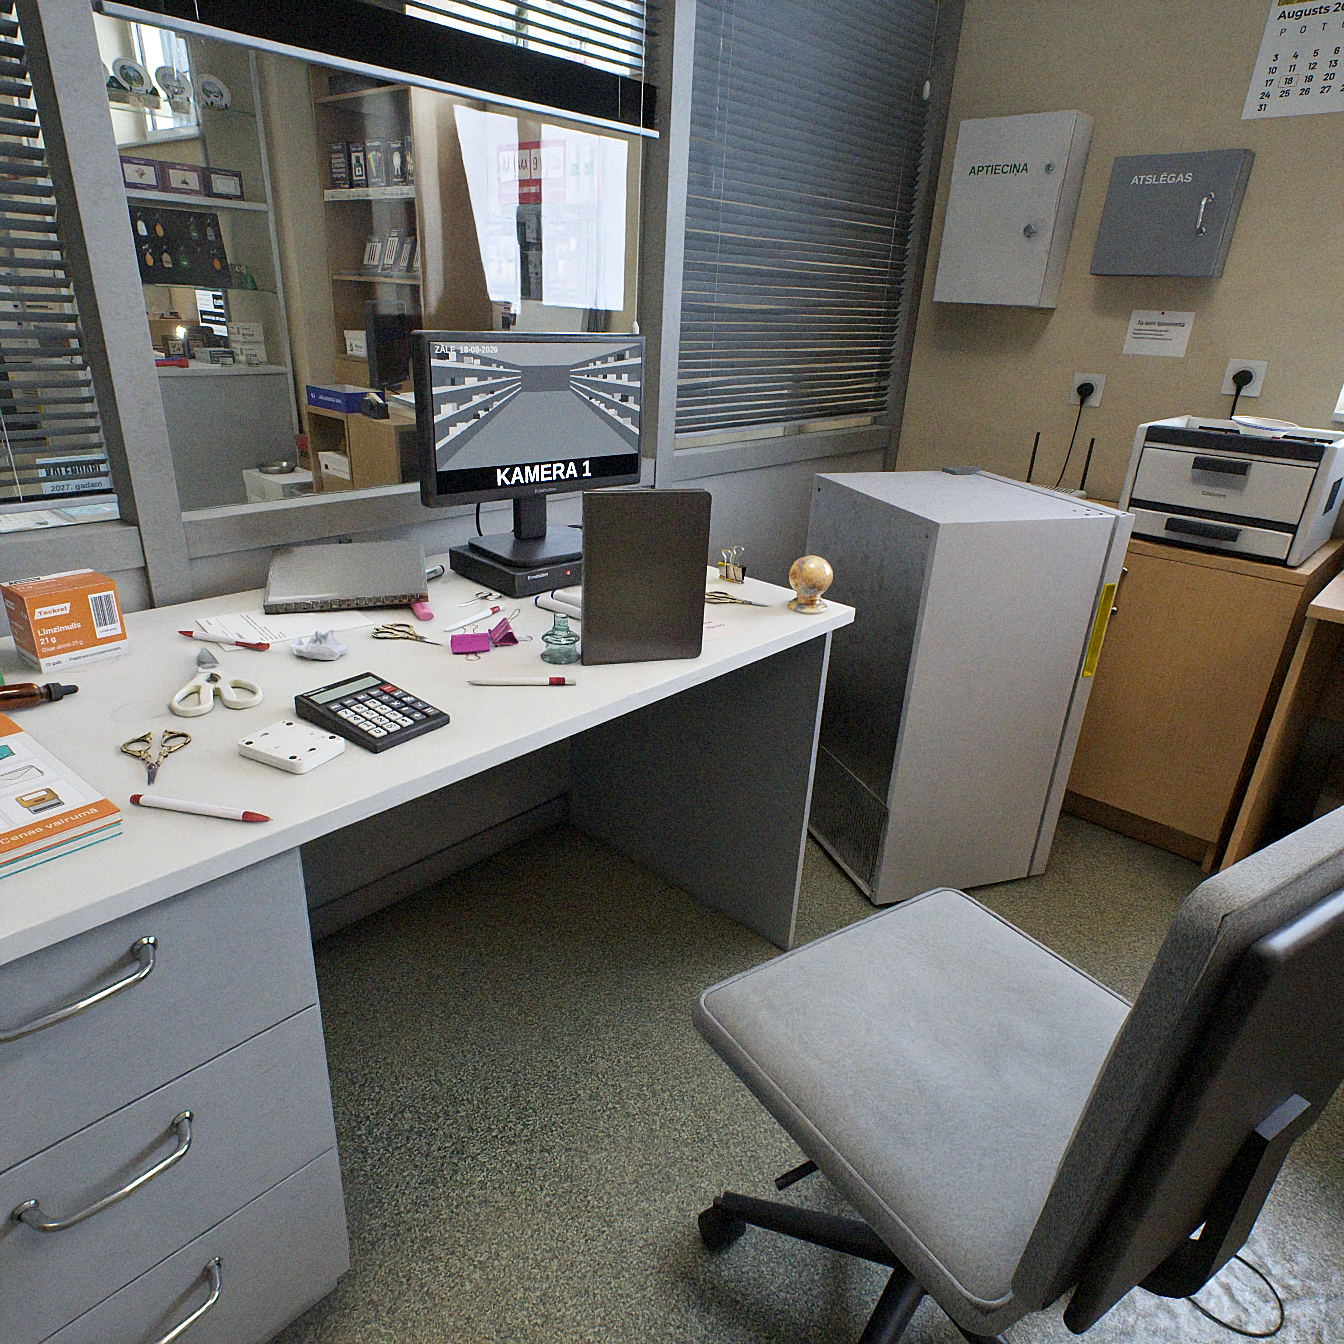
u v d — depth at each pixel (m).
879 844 1.927
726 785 1.833
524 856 2.105
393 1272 1.217
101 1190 0.847
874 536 1.843
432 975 1.732
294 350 4.351
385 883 1.893
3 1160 0.772
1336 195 2.053
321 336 4.315
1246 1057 0.598
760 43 1.990
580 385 1.548
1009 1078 0.968
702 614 1.266
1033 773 1.971
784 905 1.811
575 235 3.408
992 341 2.632
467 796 2.003
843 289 2.494
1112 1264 0.673
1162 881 2.135
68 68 1.132
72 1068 0.791
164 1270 0.926
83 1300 0.868
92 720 1.030
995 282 2.451
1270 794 2.090
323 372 4.373
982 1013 1.064
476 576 1.558
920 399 2.823
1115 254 2.281
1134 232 2.242
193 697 1.097
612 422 1.617
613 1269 1.233
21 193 1.160
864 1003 1.055
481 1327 1.158
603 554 1.189
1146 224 2.221
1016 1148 0.888
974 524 1.664
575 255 3.433
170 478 1.351
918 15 2.354
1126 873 2.158
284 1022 0.942
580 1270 1.229
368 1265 1.224
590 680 1.200
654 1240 1.272
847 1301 1.209
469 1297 1.191
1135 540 2.087
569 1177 1.355
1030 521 1.704
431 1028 1.610
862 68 2.260
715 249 2.082
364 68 1.395
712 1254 1.258
